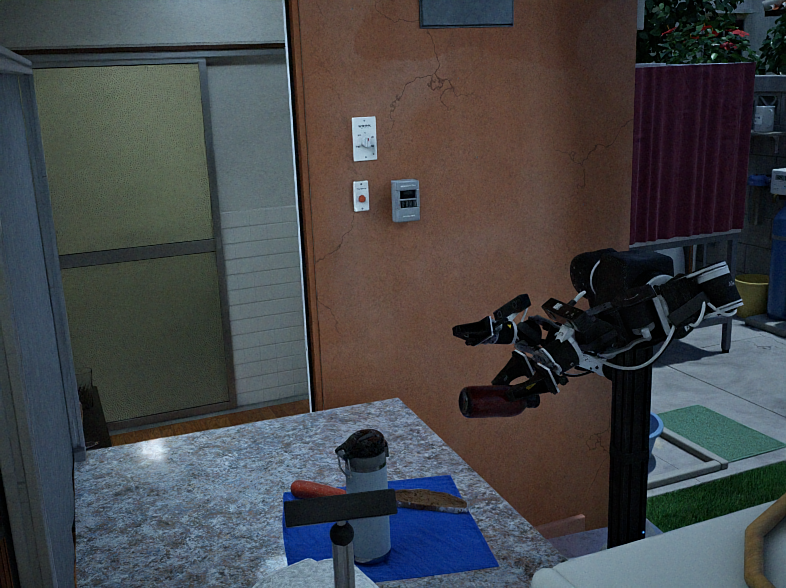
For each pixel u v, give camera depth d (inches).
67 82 145.87
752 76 175.93
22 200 64.58
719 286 56.10
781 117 212.12
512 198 103.51
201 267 161.93
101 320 156.91
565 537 85.77
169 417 165.64
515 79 100.10
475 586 62.52
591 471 118.07
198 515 74.11
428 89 96.14
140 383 162.32
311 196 93.59
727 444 146.81
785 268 203.95
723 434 150.73
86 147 149.34
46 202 79.95
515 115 101.16
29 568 32.10
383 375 102.02
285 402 173.45
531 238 105.84
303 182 92.96
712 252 240.00
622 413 73.56
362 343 99.99
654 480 133.06
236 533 70.98
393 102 94.86
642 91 166.21
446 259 101.85
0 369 30.36
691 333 207.02
